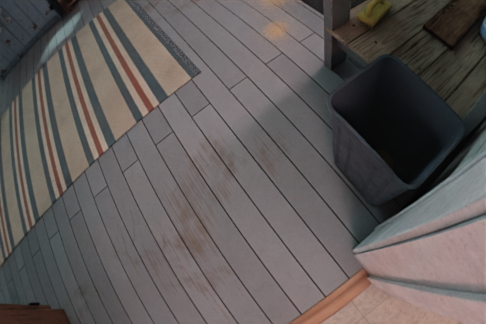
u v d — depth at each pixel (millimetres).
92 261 937
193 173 985
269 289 798
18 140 1309
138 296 858
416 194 679
